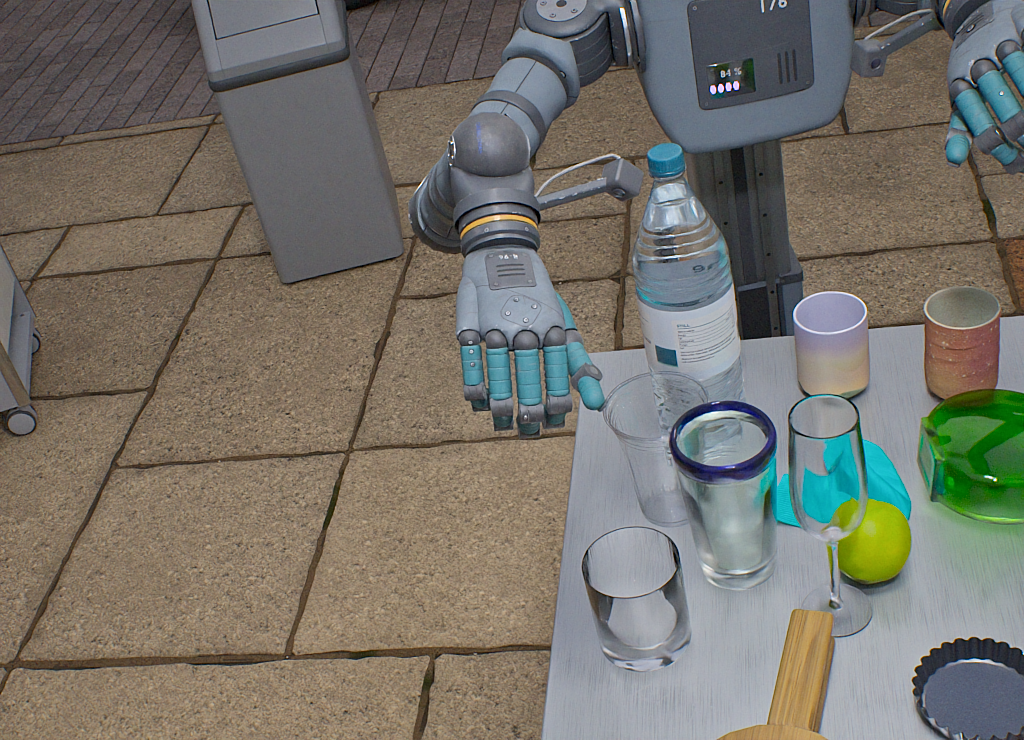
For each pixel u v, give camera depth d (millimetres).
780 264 1750
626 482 1294
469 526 2763
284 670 2552
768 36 1375
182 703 2538
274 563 2796
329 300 3570
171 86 4997
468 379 942
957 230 3231
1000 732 989
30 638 2773
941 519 1172
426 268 3596
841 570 1120
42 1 6161
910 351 1360
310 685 2509
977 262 3114
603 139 3966
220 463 3105
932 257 3166
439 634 2543
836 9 1375
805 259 3275
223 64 3280
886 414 1293
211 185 4264
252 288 3703
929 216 3303
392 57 4778
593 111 4122
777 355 1400
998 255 3121
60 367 3585
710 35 1372
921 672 1034
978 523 1159
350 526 2839
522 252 983
